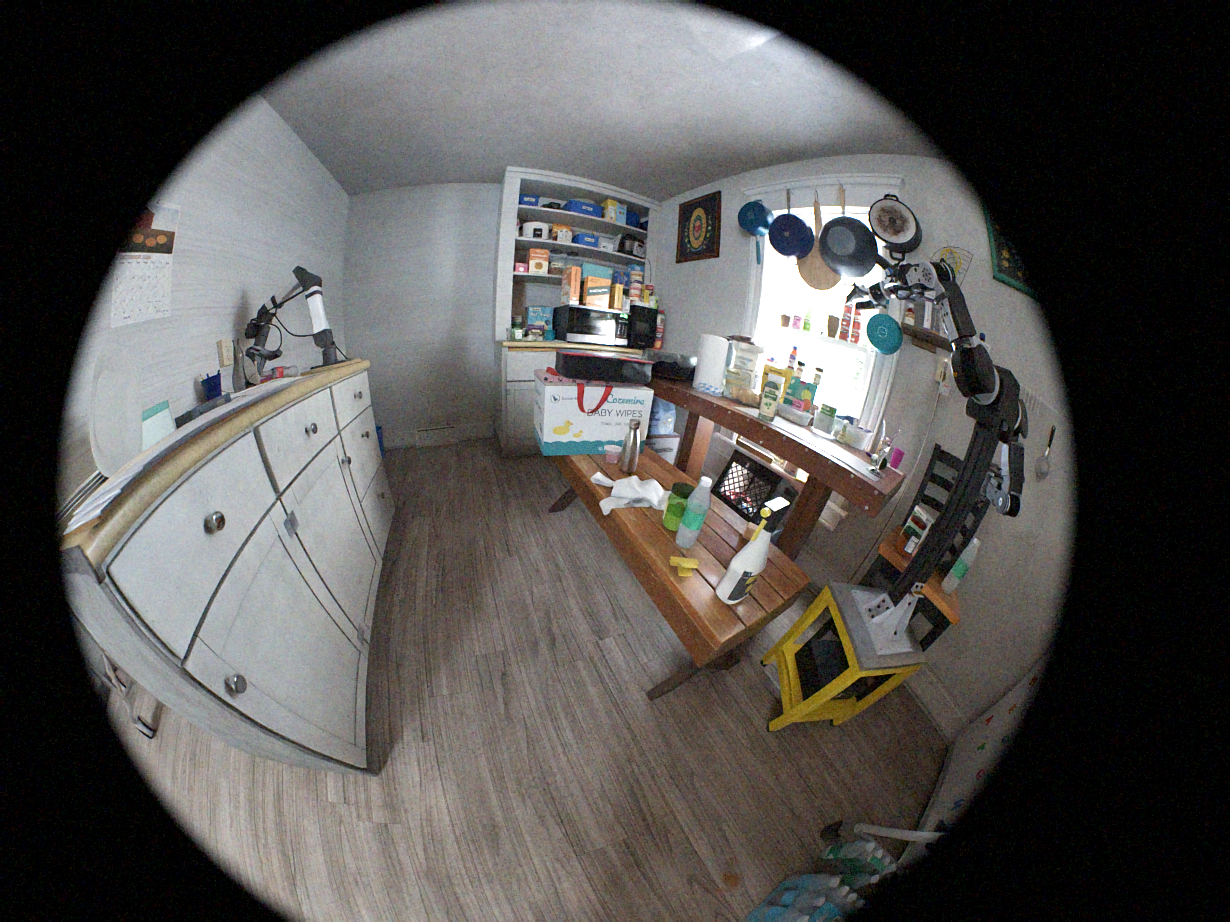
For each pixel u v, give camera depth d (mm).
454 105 406
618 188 1436
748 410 927
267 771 247
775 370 1018
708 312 1620
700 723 668
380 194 1104
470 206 1466
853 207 379
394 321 1814
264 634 283
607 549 1417
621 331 1969
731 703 713
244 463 301
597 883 241
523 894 202
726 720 661
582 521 1610
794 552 967
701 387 1175
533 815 429
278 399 391
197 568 161
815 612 632
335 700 428
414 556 1258
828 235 566
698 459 1550
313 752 265
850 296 430
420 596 1062
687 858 277
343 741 368
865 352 749
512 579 1206
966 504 203
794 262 918
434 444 2448
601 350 2006
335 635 547
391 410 2198
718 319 1559
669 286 1898
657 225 1715
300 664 359
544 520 1596
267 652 273
